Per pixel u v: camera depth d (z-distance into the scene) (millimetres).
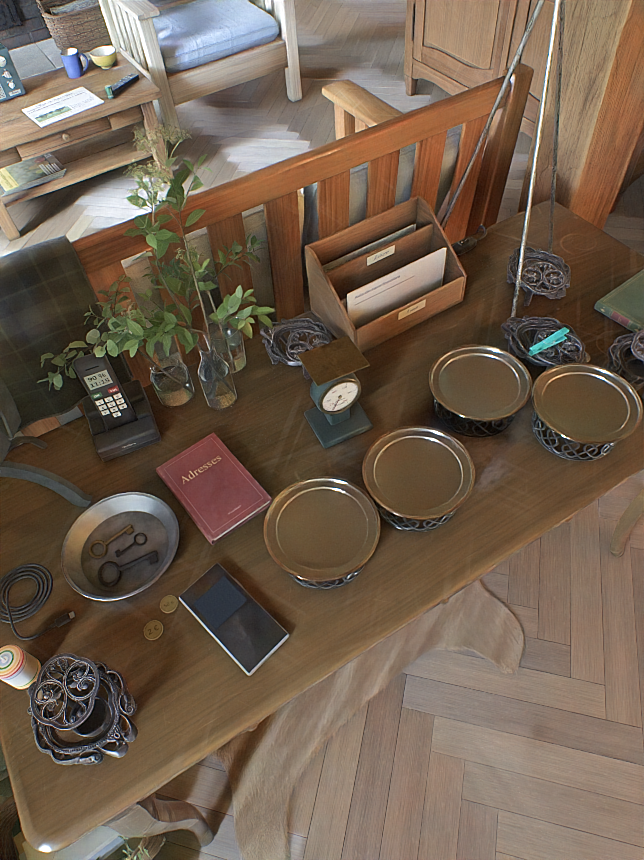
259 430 993
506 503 878
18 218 2838
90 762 676
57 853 1263
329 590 818
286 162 1250
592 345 1052
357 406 993
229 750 1395
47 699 707
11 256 1089
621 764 1331
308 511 826
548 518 860
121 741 679
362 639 776
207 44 2947
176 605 819
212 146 3112
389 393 1020
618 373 949
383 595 808
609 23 1187
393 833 1285
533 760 1348
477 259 1215
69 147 2939
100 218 2787
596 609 1539
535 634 1513
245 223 1337
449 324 1109
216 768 1385
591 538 1657
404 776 1347
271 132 3155
